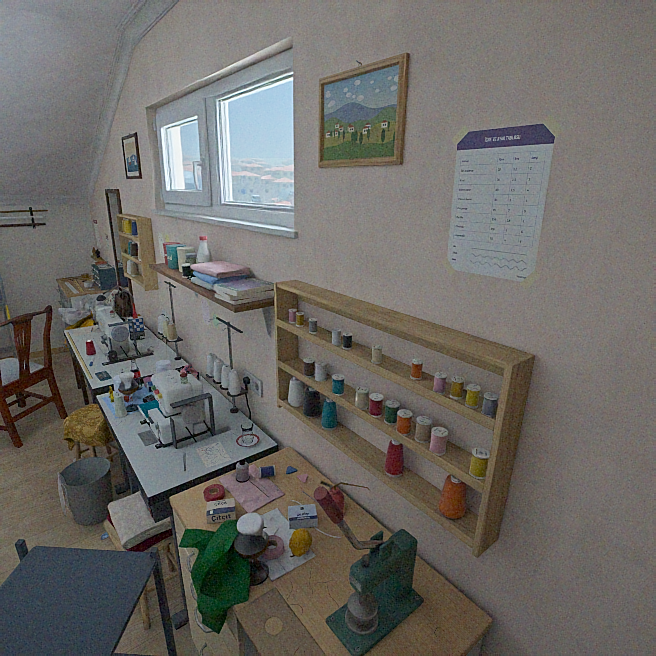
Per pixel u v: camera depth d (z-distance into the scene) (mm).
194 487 1469
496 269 874
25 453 2894
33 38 2231
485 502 894
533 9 720
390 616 1014
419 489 1120
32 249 4247
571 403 802
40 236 4261
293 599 1070
